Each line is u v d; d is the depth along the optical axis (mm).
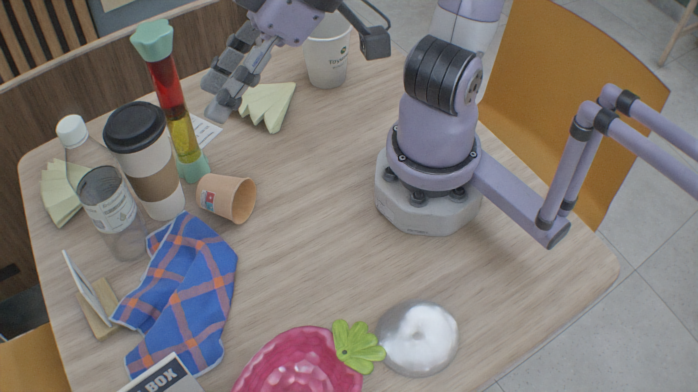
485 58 2120
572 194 565
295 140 817
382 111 849
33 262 1160
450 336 610
